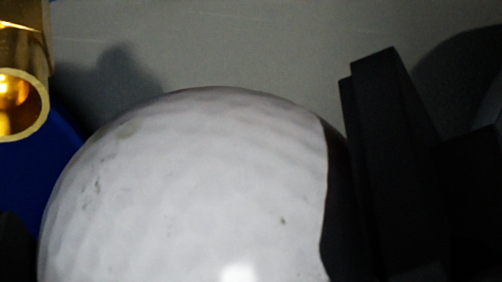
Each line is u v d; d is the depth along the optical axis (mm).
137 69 361
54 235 160
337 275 150
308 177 153
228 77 364
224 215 149
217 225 149
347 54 362
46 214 165
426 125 161
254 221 149
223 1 351
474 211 143
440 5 355
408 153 143
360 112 152
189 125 157
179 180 152
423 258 129
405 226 134
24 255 175
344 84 160
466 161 150
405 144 144
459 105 373
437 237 133
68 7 349
